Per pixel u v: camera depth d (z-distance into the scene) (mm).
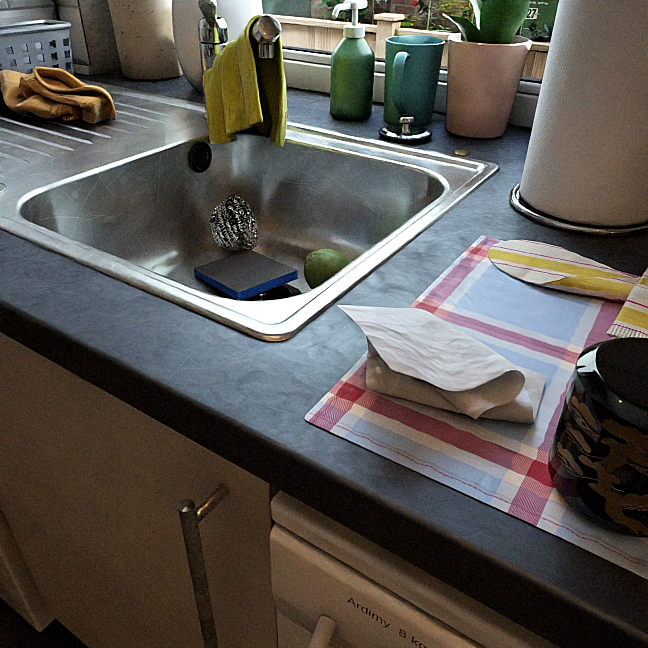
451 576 308
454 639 343
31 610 1010
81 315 457
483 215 632
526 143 854
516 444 348
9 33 988
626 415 257
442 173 750
